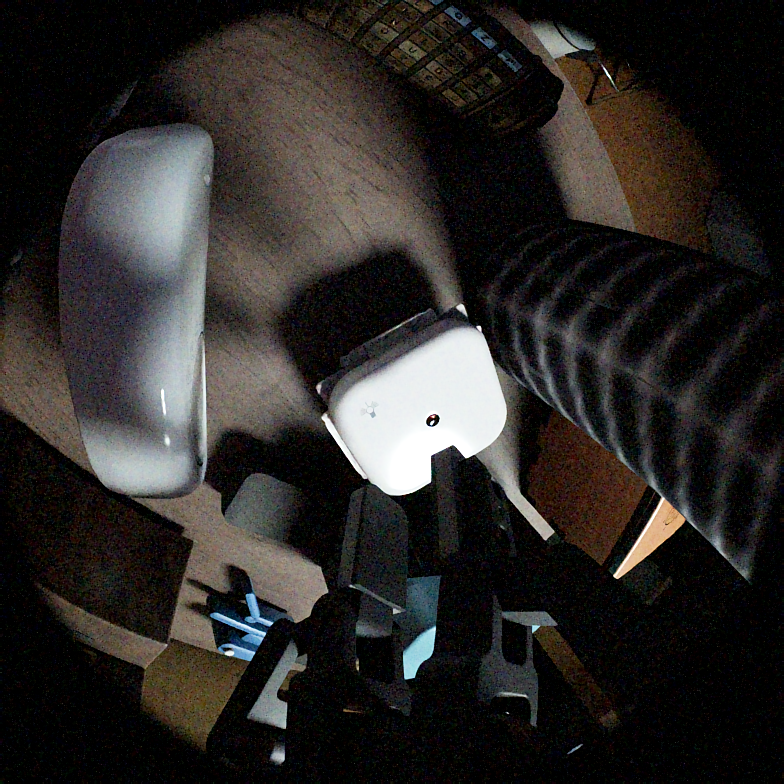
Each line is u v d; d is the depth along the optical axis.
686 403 0.071
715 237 1.412
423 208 0.140
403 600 0.095
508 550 0.078
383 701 0.064
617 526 0.164
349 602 0.082
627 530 0.157
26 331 0.094
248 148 0.105
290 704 0.055
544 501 0.226
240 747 0.053
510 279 0.140
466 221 0.148
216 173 0.105
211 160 0.081
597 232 0.121
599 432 0.110
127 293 0.061
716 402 0.062
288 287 0.137
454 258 0.155
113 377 0.067
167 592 0.129
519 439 0.224
